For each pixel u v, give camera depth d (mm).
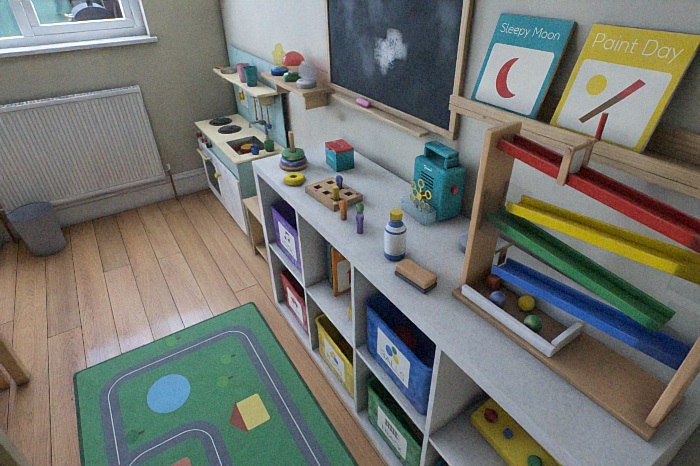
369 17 1386
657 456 662
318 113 1941
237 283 2213
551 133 853
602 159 781
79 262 2392
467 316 924
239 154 2290
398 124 1357
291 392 1648
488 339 868
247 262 2364
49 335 1930
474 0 1036
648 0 735
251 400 1621
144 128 2635
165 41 2556
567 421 714
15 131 2285
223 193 2657
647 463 654
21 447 1487
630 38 764
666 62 721
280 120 2274
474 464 1025
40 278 2278
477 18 1045
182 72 2686
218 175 2548
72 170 2527
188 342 1872
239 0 2321
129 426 1540
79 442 1496
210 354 1813
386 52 1368
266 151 2309
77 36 2395
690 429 773
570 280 1019
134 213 2842
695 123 733
